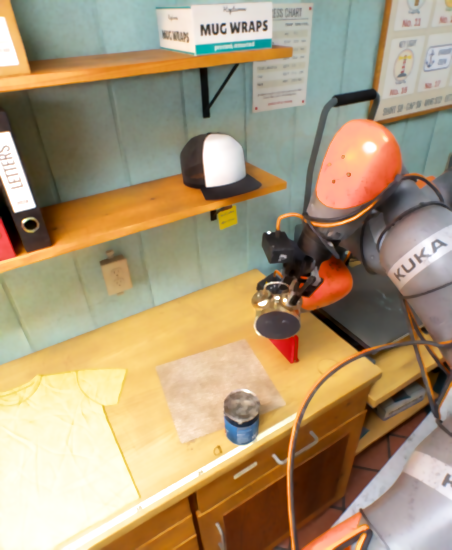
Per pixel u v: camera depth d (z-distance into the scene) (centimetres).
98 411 106.2
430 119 174.4
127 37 97.5
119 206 104.3
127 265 124.8
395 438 190.4
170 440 98.9
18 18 85.0
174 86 109.2
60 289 120.5
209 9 82.4
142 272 133.5
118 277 124.9
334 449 126.6
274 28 115.4
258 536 129.0
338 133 66.3
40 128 97.1
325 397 108.0
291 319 86.6
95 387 112.8
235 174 108.1
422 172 191.4
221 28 85.5
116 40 96.5
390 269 62.5
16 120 93.6
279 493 120.4
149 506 85.8
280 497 122.4
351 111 147.8
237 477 101.3
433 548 44.2
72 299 124.3
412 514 46.4
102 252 122.1
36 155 99.4
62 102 96.9
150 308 142.0
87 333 132.2
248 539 125.6
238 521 114.4
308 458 119.9
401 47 143.1
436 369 201.1
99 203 106.3
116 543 86.3
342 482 149.0
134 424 103.0
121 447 97.6
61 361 122.1
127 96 104.1
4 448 97.8
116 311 135.5
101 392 111.2
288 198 152.3
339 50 131.9
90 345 127.5
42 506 86.1
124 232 94.9
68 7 88.6
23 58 69.9
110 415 105.4
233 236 146.9
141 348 125.7
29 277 113.6
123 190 113.1
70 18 89.7
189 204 103.7
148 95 106.8
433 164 192.1
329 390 109.9
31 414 105.8
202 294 147.8
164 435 100.1
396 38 139.9
